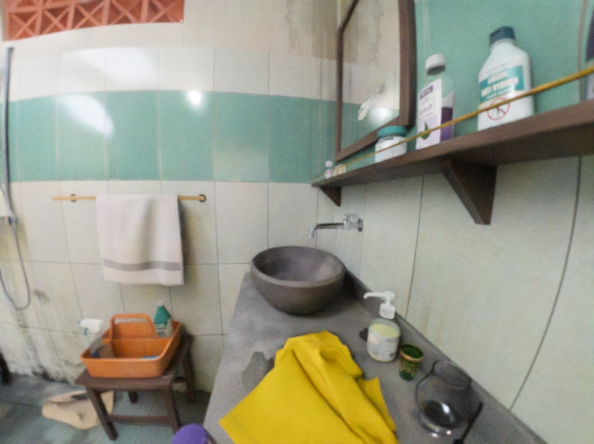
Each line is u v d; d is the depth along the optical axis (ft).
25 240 2.459
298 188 2.954
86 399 2.665
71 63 2.234
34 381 2.668
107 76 2.351
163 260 2.547
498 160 0.713
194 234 2.835
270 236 2.999
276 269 2.579
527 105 0.532
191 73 2.515
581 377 0.417
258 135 2.764
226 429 0.840
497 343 0.773
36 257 2.521
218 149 2.715
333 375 1.030
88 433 2.146
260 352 1.385
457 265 1.029
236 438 0.802
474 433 0.727
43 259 2.544
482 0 0.735
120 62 2.350
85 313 2.753
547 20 0.494
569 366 0.457
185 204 2.757
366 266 2.075
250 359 1.315
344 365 1.130
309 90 2.769
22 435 1.791
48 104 2.263
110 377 2.065
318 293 1.573
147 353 2.454
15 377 2.582
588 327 0.427
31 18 2.075
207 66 2.530
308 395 0.988
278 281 1.596
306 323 1.745
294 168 2.903
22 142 2.266
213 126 2.660
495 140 0.511
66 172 2.444
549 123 0.364
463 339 0.956
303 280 2.489
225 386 1.093
